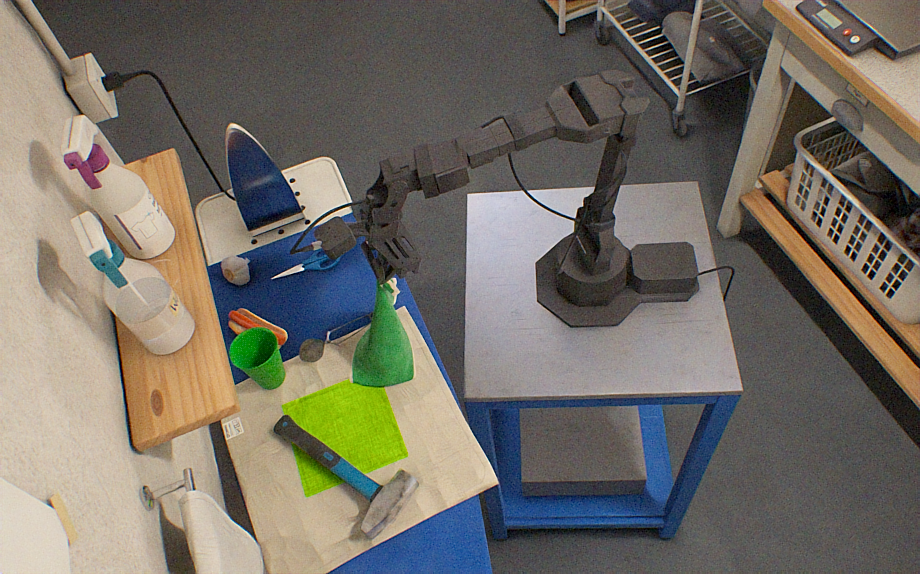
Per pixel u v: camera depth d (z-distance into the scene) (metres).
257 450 1.252
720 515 1.970
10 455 0.653
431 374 1.299
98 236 0.819
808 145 2.427
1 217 0.816
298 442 1.222
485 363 1.318
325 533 1.160
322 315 1.398
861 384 2.135
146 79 3.306
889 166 1.659
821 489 1.980
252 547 1.012
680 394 1.251
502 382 1.293
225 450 1.399
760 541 1.922
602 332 1.328
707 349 1.286
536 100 2.956
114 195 0.997
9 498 0.616
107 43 3.495
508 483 1.927
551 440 1.874
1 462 0.636
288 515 1.182
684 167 2.673
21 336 0.763
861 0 1.675
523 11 3.291
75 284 0.963
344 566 1.129
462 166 0.991
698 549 1.927
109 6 3.672
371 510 1.131
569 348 1.316
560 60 3.078
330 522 1.169
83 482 0.764
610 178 1.147
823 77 1.753
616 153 1.108
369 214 1.048
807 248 2.164
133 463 0.922
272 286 1.450
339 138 2.954
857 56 1.639
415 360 1.318
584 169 2.720
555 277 1.395
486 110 2.955
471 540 1.131
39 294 0.846
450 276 2.510
